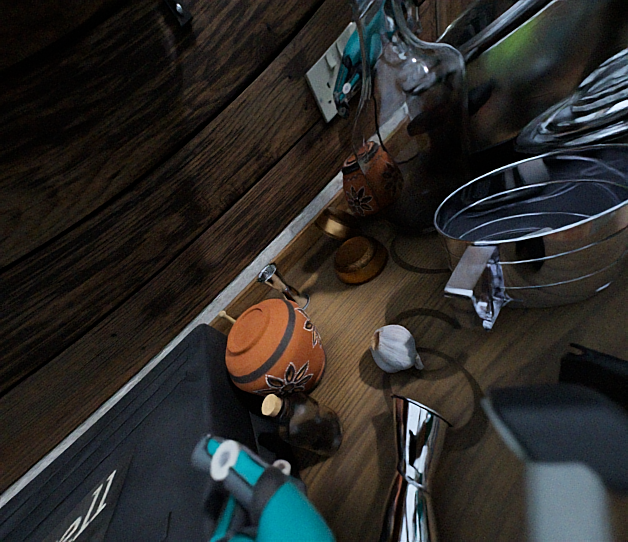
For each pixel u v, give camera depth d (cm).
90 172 34.1
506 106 28.8
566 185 19.8
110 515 18.8
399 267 32.3
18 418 40.2
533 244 15.7
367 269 32.8
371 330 28.1
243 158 42.4
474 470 16.7
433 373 21.3
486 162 33.7
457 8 55.5
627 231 15.8
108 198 35.6
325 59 43.5
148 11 33.0
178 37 34.6
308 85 44.3
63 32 30.8
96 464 24.5
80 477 24.7
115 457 23.5
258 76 40.1
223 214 44.1
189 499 15.2
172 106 35.9
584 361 12.8
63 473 27.6
